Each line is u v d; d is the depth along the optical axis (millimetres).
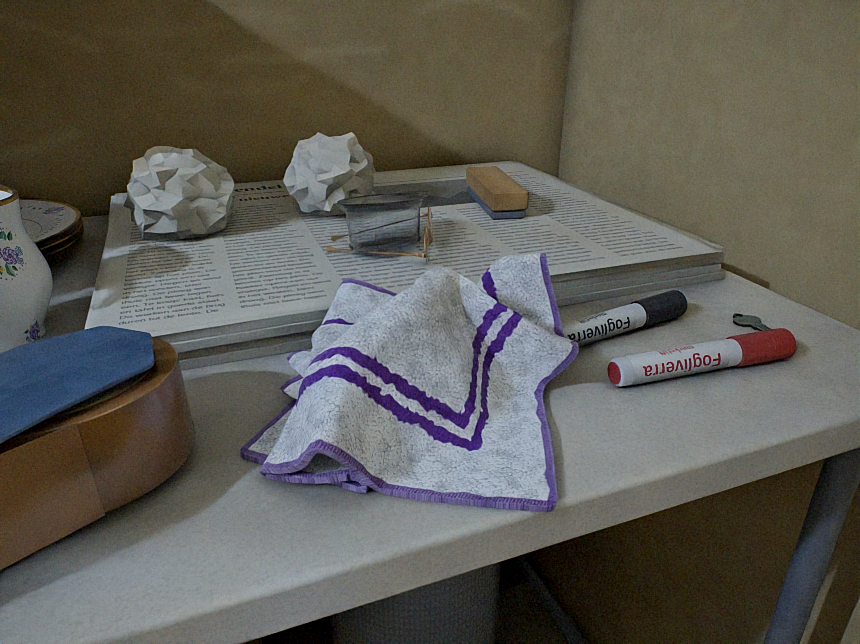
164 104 720
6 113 670
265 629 271
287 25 734
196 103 732
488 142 886
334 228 598
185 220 547
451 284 378
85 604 256
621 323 458
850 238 550
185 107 730
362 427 311
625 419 373
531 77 871
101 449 280
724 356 414
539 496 308
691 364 407
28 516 265
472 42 822
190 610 255
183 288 469
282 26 733
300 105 775
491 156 896
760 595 710
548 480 318
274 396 393
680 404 388
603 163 846
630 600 950
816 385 408
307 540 287
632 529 917
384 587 288
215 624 260
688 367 407
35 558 277
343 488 319
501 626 1112
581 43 849
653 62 733
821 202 570
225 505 307
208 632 260
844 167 545
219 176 564
